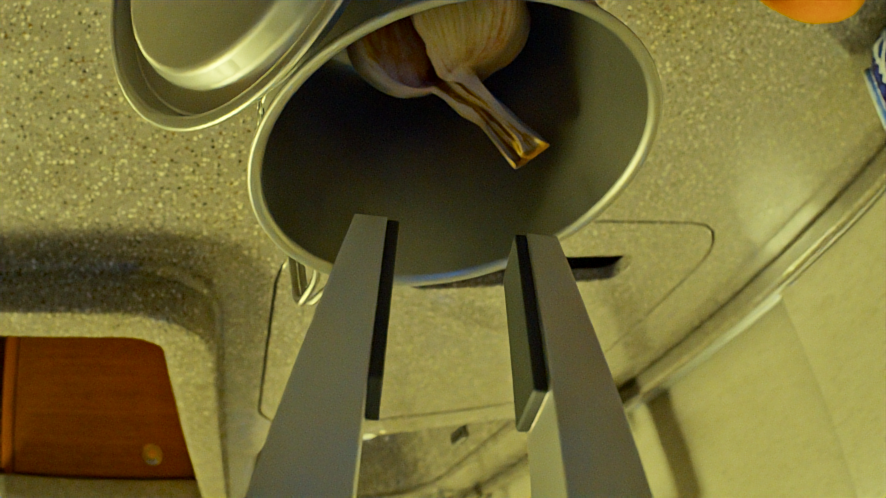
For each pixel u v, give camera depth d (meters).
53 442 0.872
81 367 0.978
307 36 0.099
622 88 0.147
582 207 0.168
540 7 0.188
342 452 0.061
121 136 0.216
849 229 0.417
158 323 0.284
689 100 0.276
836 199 0.416
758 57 0.257
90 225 0.254
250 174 0.121
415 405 0.566
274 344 0.396
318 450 0.061
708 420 0.604
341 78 0.215
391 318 0.400
